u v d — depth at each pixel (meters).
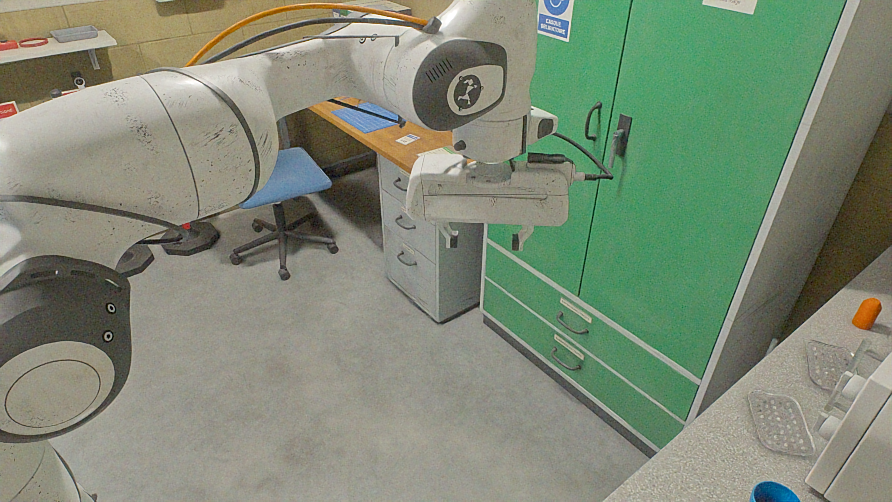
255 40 0.522
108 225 0.379
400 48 0.535
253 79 0.449
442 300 2.503
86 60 2.591
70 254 0.369
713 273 1.536
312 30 3.184
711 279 1.548
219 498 1.901
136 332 2.540
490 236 2.288
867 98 1.374
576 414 2.192
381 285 2.823
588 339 2.038
